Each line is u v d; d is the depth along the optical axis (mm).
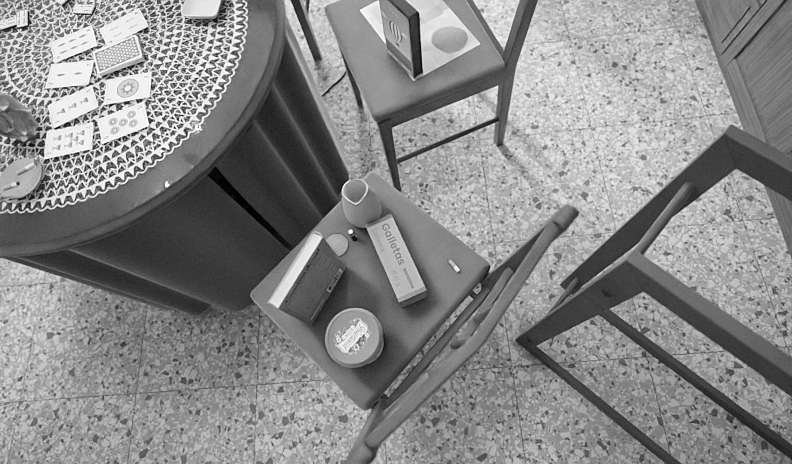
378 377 951
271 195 1128
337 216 1082
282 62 997
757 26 1389
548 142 1614
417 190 1599
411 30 1037
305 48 1857
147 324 1527
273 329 1482
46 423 1449
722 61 1560
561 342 1386
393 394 973
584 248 1476
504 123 1485
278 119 1001
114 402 1451
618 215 1502
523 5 1038
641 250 676
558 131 1626
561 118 1641
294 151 1128
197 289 1219
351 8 1293
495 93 1702
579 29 1763
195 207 921
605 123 1618
